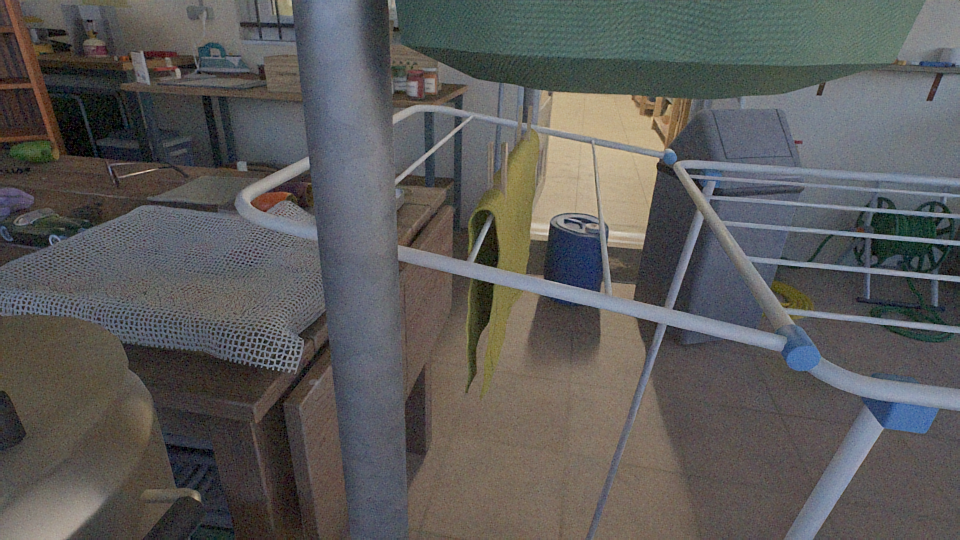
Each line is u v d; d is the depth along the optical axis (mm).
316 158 229
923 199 2473
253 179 1204
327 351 641
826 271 2616
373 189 235
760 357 1915
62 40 3067
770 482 1388
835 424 1599
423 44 189
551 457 1447
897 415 290
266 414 591
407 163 2941
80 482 259
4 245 848
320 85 213
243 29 2845
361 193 233
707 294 1867
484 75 195
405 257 322
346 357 272
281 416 625
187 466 1196
